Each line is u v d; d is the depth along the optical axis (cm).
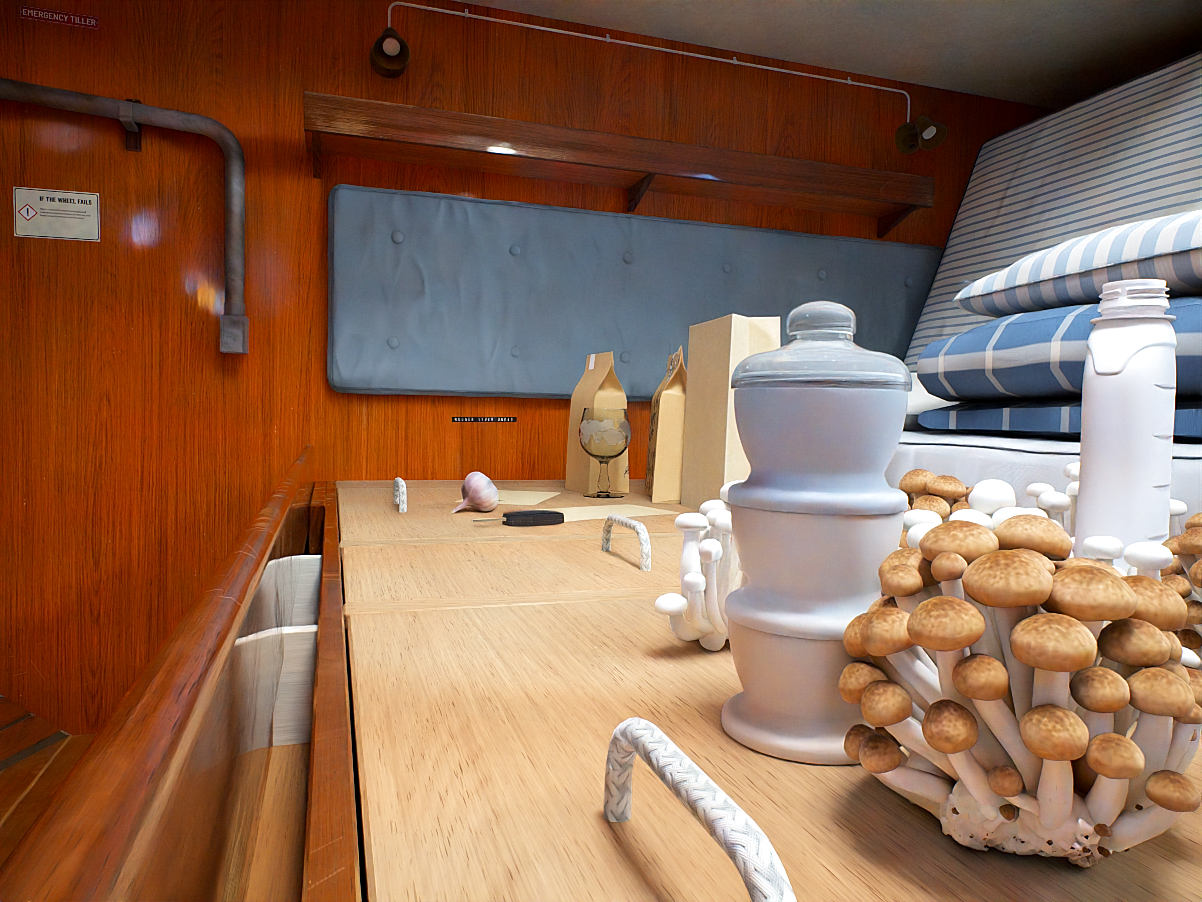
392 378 158.7
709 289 178.3
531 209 166.6
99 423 146.7
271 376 155.4
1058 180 167.2
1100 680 22.7
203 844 19.9
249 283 153.5
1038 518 27.2
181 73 148.4
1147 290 50.0
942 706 23.6
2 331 141.5
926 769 26.5
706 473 118.3
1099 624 24.0
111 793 14.1
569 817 27.8
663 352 175.8
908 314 195.5
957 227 193.0
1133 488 49.1
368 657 45.3
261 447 155.4
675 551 83.9
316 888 23.3
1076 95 203.1
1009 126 207.8
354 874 24.1
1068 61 184.3
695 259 177.1
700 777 21.7
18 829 114.5
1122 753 21.5
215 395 152.5
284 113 154.2
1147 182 146.3
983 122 205.2
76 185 144.0
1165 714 22.4
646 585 66.6
